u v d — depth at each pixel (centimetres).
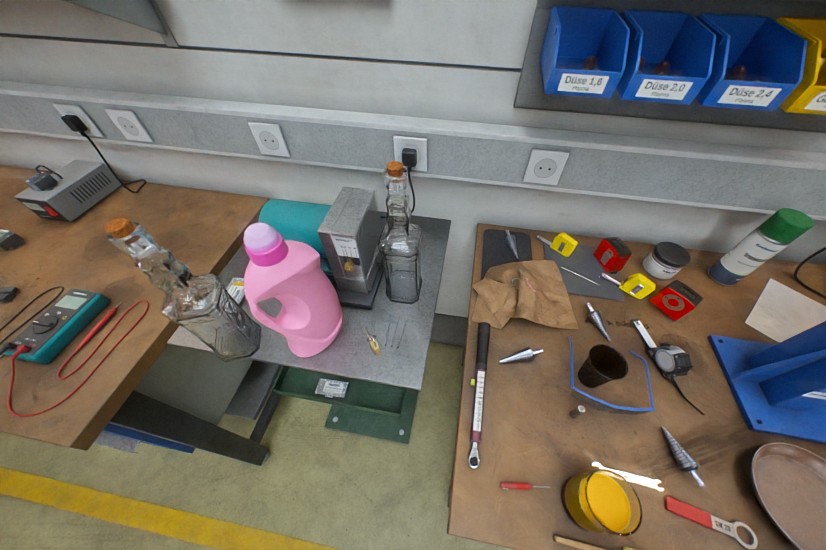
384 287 70.9
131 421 69.9
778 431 55.7
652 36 52.8
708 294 76.5
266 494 123.2
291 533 115.7
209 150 85.2
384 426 138.3
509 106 67.8
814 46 42.7
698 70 45.7
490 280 74.8
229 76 73.4
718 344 66.6
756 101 44.9
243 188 101.5
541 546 46.5
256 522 117.7
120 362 64.3
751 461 53.8
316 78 70.3
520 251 84.7
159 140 85.5
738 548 46.5
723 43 44.0
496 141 69.1
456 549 113.2
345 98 72.7
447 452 133.0
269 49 67.3
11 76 83.8
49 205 85.8
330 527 116.9
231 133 79.6
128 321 70.4
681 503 49.4
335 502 121.8
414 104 71.0
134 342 67.2
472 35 59.1
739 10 50.0
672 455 54.3
